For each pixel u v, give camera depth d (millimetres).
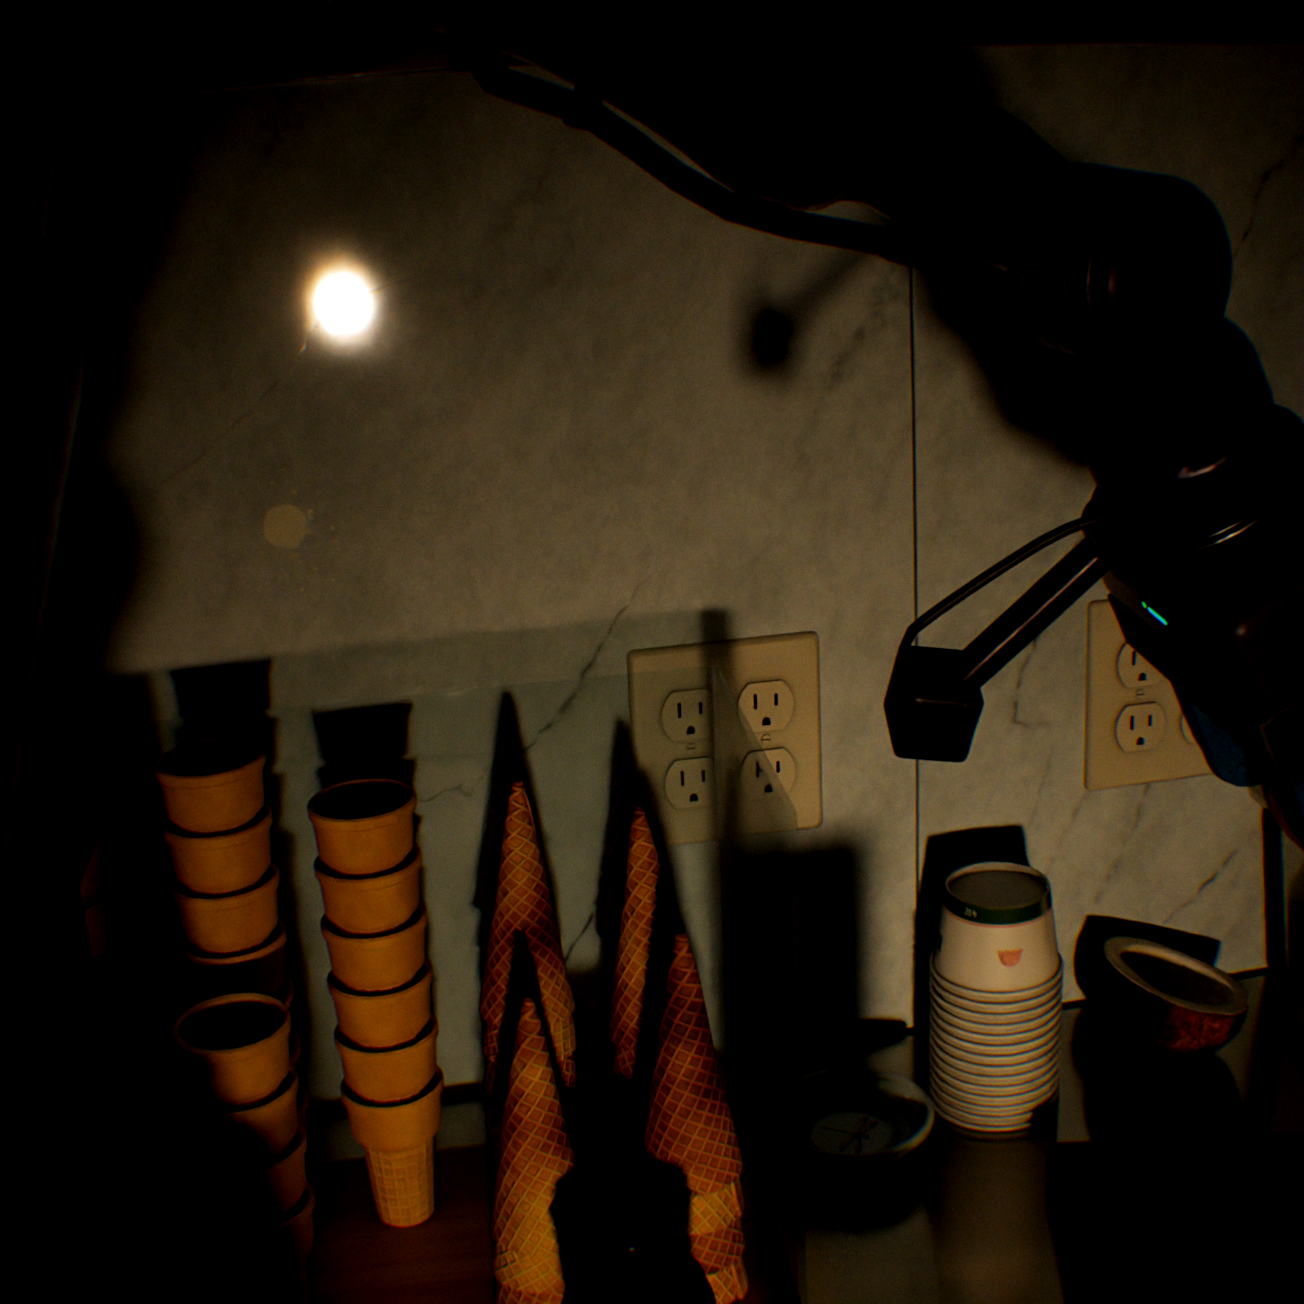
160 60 634
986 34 685
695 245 977
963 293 1010
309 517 979
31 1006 1024
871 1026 1125
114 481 955
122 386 942
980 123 431
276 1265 802
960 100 428
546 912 892
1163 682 1092
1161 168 1011
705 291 985
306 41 642
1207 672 501
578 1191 829
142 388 945
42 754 987
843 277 996
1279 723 486
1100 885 1128
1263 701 482
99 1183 1005
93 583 967
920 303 1008
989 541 1053
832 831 1084
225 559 977
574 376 985
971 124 429
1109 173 462
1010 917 983
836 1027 1120
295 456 969
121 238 922
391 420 973
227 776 828
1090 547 511
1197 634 490
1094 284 449
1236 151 1016
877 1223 937
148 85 636
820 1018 1117
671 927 910
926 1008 1128
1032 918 987
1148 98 998
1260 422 477
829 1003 1115
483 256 959
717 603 1033
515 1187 819
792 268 990
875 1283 888
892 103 415
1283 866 1071
